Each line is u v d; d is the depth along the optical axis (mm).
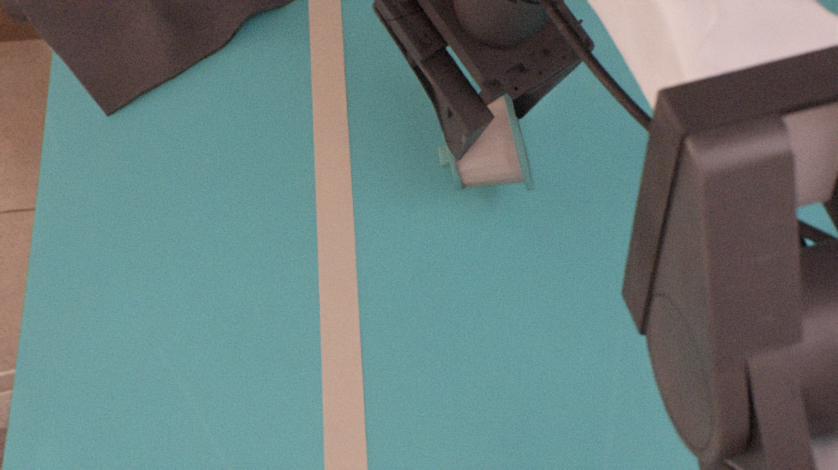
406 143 822
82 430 707
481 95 631
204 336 740
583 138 818
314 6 902
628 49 410
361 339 734
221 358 730
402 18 637
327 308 747
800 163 353
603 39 870
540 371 716
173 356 733
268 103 848
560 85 847
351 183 804
